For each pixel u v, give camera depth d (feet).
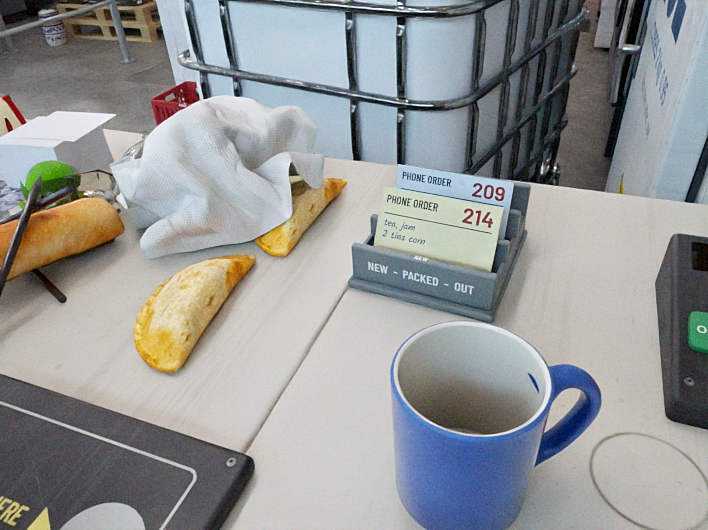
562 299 1.512
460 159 4.861
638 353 1.337
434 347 1.014
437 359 1.035
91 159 2.255
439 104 4.311
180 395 1.297
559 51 6.178
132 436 1.152
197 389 1.309
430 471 0.880
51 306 1.590
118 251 1.807
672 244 1.413
